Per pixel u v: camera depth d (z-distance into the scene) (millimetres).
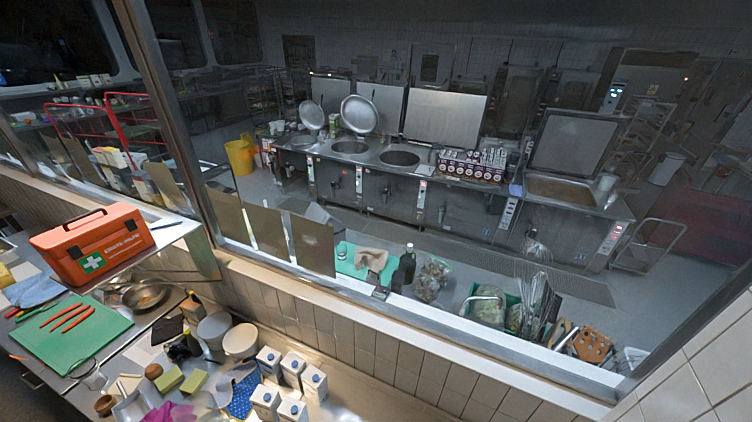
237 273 1388
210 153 6019
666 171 5267
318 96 4648
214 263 1417
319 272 1269
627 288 3159
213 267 1445
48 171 2185
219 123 7462
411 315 1153
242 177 5126
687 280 3297
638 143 4242
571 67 6184
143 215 1679
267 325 1551
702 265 3529
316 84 4571
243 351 1353
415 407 1286
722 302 648
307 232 1156
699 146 6746
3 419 1937
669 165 5208
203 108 6856
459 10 6435
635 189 2904
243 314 1615
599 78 5419
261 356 1282
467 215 3408
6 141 1930
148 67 1015
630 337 2639
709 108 6754
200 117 6842
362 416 1255
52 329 1521
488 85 6908
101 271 994
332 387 1352
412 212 3714
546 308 1586
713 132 6434
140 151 3814
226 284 1502
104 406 1246
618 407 816
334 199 4173
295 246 1239
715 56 5271
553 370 983
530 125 6517
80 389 1308
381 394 1334
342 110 4151
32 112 4796
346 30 7708
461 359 1038
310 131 4484
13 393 2073
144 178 1736
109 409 1220
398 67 7494
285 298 1316
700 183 5590
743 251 3307
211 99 6994
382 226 3997
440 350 1065
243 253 1430
